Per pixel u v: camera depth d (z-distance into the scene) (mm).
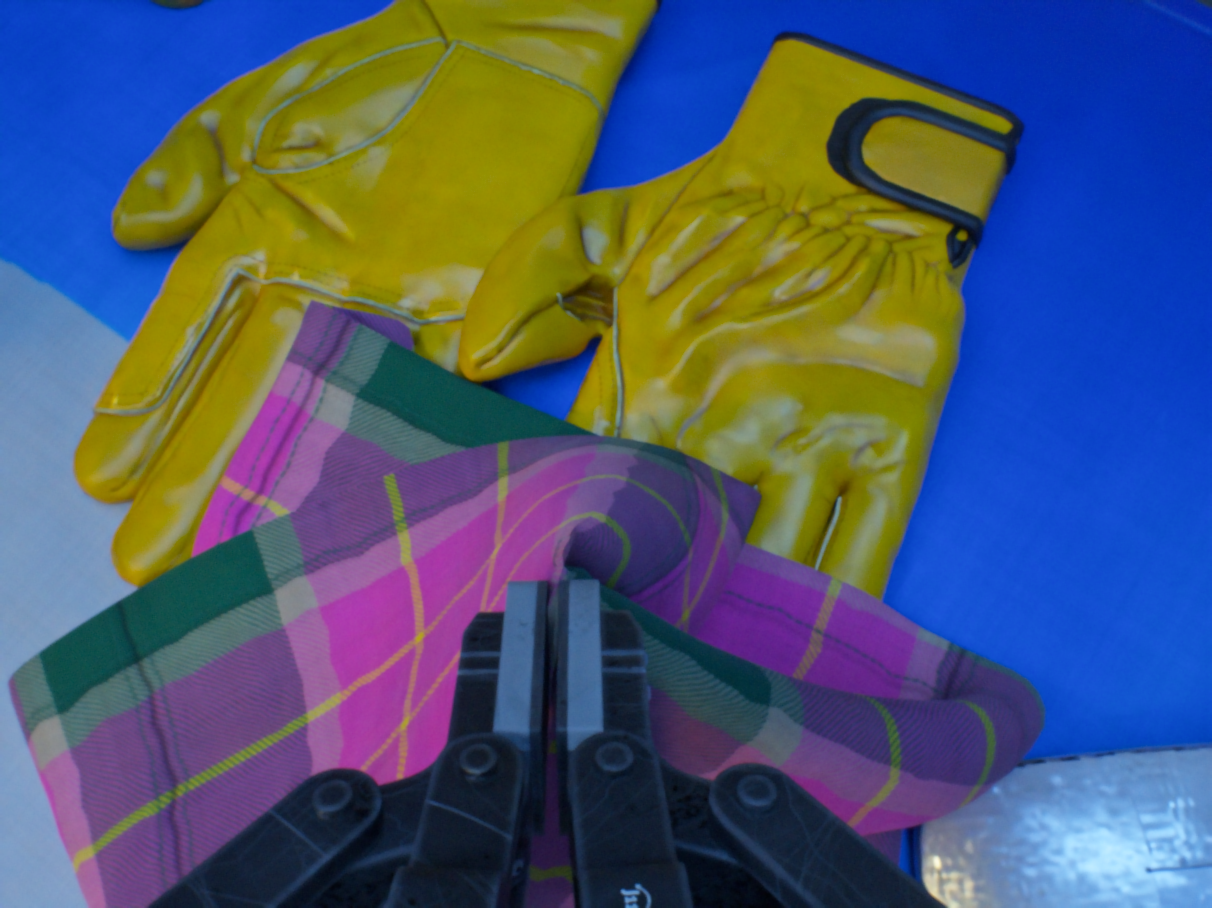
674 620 239
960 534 301
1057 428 310
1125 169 339
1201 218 332
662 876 117
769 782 133
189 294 312
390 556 274
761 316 295
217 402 304
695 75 356
